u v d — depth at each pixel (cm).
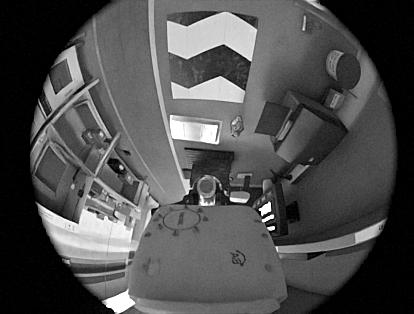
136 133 178.0
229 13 17.3
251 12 16.3
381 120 11.8
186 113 44.5
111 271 144.3
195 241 6.5
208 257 5.3
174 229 7.5
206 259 5.2
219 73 32.0
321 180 43.5
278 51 24.1
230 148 58.4
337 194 32.1
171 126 48.1
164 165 247.9
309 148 32.8
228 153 59.3
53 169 66.7
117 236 217.7
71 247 69.0
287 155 38.6
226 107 41.6
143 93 124.1
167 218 8.9
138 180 282.5
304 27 14.8
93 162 169.9
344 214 25.6
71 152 76.9
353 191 24.1
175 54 27.3
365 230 5.3
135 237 306.9
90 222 140.8
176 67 30.6
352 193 24.4
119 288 135.1
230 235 7.2
